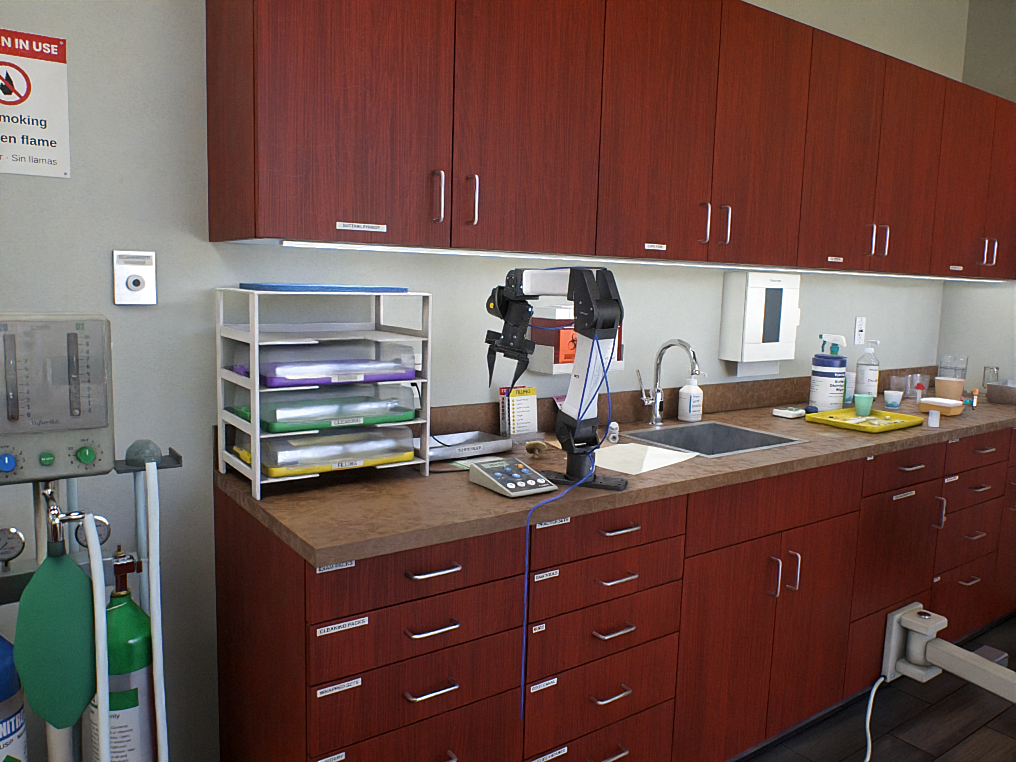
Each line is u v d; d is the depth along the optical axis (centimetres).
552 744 165.5
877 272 269.3
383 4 148.9
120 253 156.2
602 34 181.0
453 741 149.8
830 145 237.9
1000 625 314.3
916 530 249.5
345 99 146.9
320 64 143.3
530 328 220.0
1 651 122.6
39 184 147.6
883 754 224.7
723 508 189.8
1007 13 328.7
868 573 234.8
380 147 152.2
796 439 225.8
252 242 163.8
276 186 141.3
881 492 234.9
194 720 177.5
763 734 212.1
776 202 225.8
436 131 158.9
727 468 188.2
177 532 170.4
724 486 189.0
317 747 132.8
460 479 170.8
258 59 136.7
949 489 259.8
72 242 152.0
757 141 217.7
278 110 139.8
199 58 161.5
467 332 208.3
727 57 206.5
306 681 132.3
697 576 187.1
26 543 153.5
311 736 131.9
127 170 156.2
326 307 184.3
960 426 256.1
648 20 188.7
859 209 251.2
